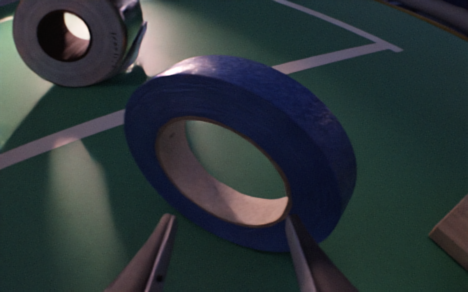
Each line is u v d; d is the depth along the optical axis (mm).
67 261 202
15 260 196
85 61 344
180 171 212
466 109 365
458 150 302
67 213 234
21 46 329
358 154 293
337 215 153
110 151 288
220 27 518
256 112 139
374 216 240
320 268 90
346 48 475
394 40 524
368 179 270
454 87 408
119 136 304
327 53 454
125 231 225
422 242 220
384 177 272
